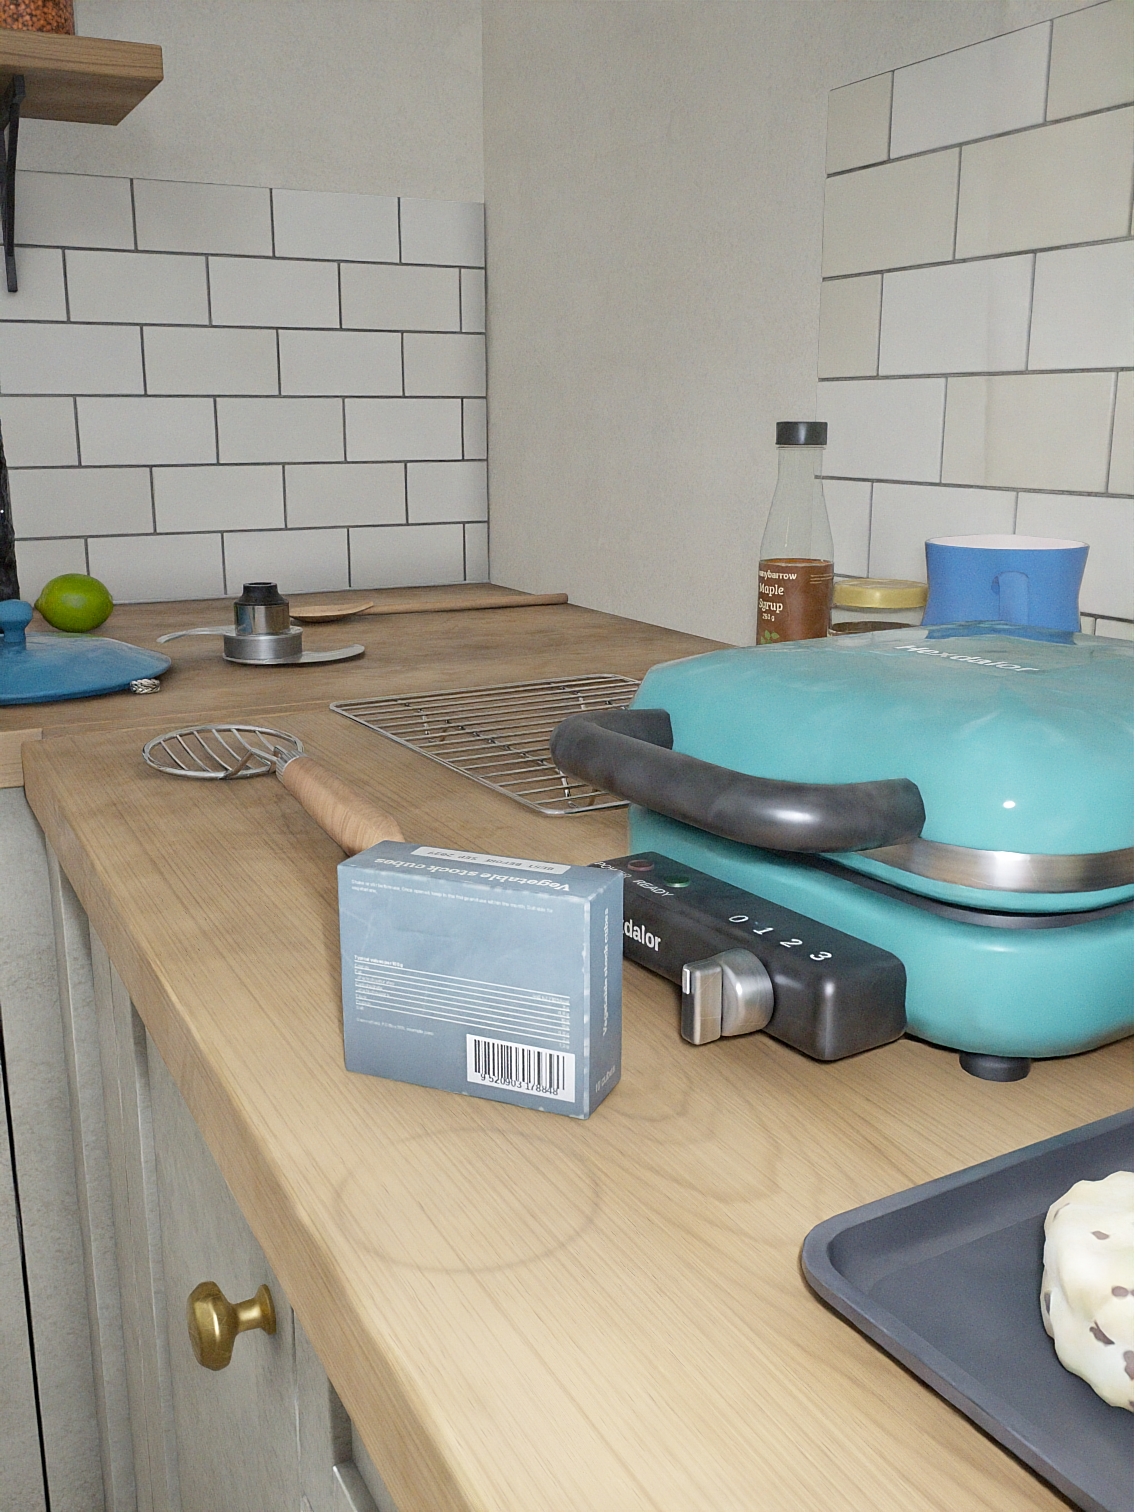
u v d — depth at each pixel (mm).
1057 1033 428
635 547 1434
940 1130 415
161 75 1264
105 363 1505
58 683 1031
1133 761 425
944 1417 296
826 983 427
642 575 1428
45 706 1017
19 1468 1088
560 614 1481
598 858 668
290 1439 564
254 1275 593
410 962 432
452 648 1267
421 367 1664
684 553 1352
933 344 1007
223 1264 694
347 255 1597
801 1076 448
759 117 1175
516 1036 423
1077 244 888
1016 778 415
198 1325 550
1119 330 863
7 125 1424
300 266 1576
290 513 1629
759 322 1205
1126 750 427
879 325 1059
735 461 1259
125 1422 1052
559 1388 305
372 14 1563
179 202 1504
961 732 437
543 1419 296
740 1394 303
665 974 495
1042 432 926
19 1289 1058
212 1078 460
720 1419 296
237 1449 713
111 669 1071
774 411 1200
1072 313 894
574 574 1560
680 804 435
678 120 1283
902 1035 478
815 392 1147
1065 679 493
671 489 1361
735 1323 327
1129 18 832
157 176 1497
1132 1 829
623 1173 391
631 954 511
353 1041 448
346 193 1583
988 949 424
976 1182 362
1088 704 457
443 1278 344
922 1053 464
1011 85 918
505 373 1663
